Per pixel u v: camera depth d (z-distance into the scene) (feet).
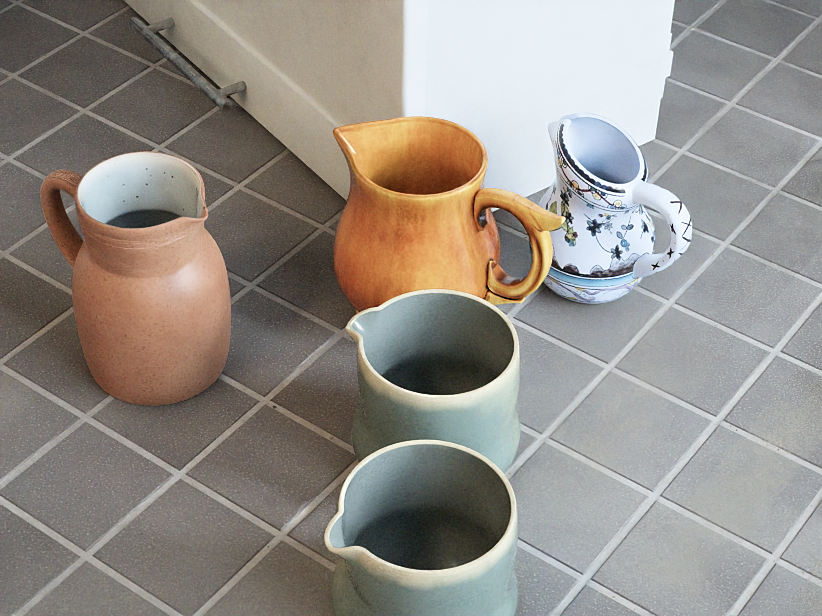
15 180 5.697
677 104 6.105
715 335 5.148
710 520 4.573
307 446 4.763
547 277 5.193
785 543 4.519
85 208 4.632
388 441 4.410
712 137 5.950
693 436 4.816
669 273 5.372
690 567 4.445
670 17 5.586
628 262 5.095
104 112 6.013
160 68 6.244
